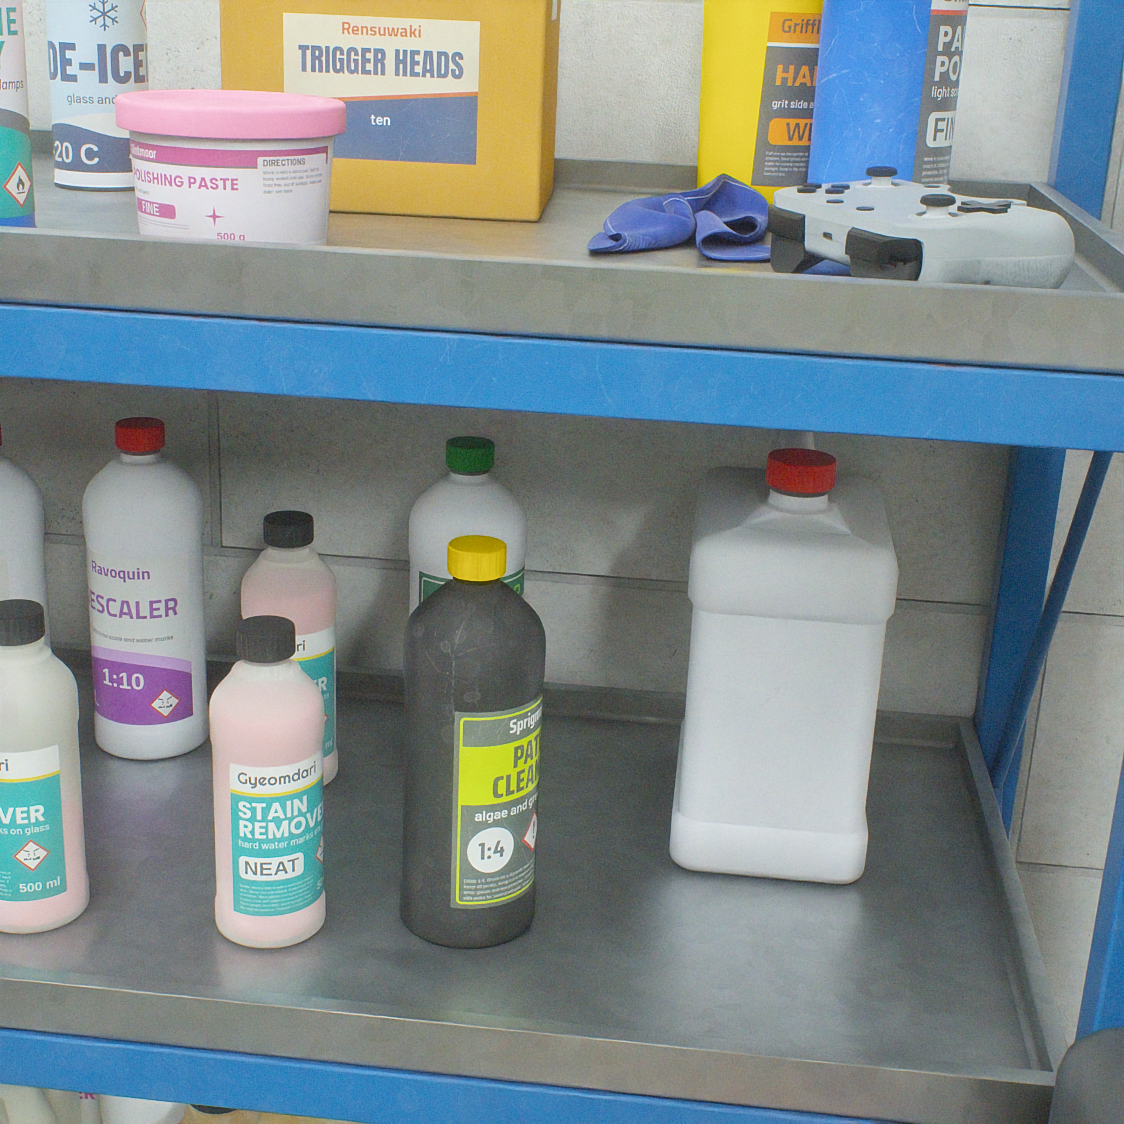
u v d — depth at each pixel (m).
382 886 1.096
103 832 1.148
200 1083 0.951
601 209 1.124
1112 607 1.318
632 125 1.237
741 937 1.056
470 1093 0.933
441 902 1.021
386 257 0.785
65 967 0.994
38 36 1.264
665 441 1.313
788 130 1.077
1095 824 1.380
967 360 0.772
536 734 1.010
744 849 1.116
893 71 0.957
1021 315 0.762
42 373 0.821
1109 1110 0.715
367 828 1.169
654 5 1.208
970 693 1.354
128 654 1.223
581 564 1.355
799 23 1.054
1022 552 1.254
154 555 1.201
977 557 1.316
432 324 0.794
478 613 0.972
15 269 0.807
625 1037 0.915
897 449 1.295
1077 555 1.098
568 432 1.320
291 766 0.985
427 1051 0.929
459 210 1.050
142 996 0.938
